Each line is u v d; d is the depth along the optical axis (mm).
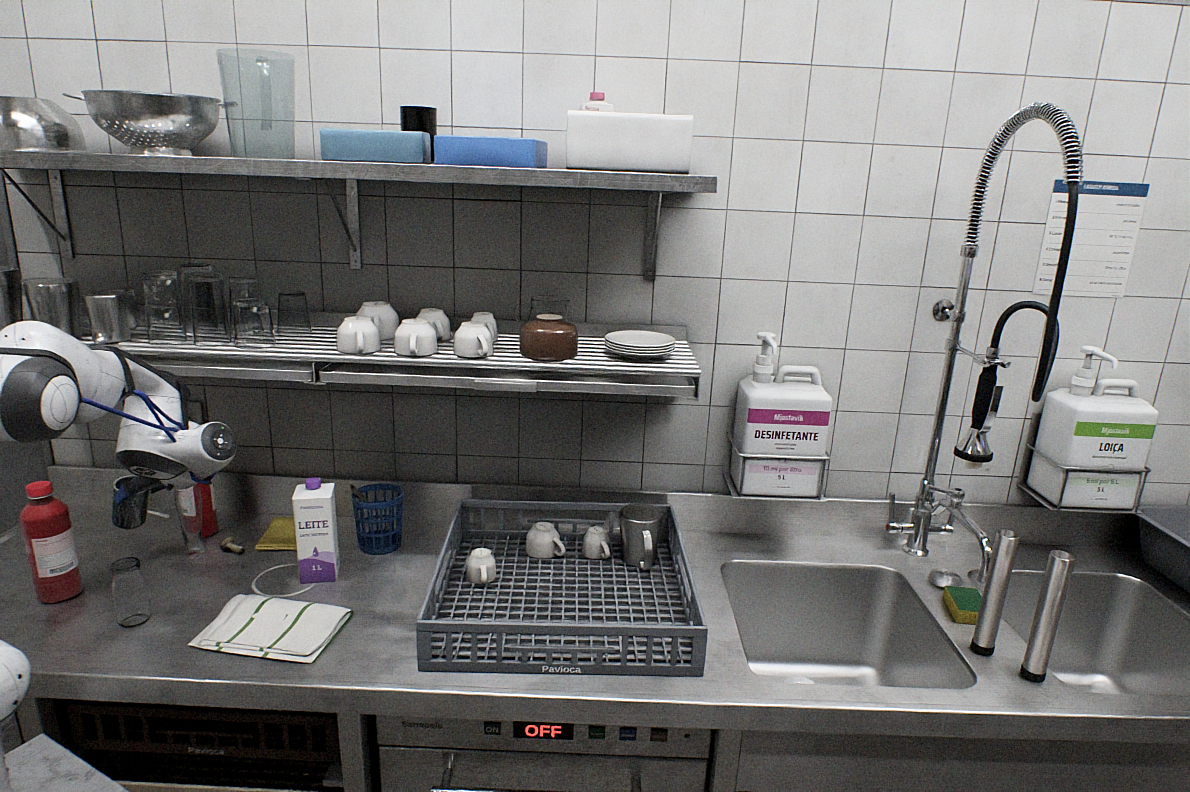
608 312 1707
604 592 1563
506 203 1640
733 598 1743
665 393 1461
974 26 1524
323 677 1269
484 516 1748
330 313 1701
